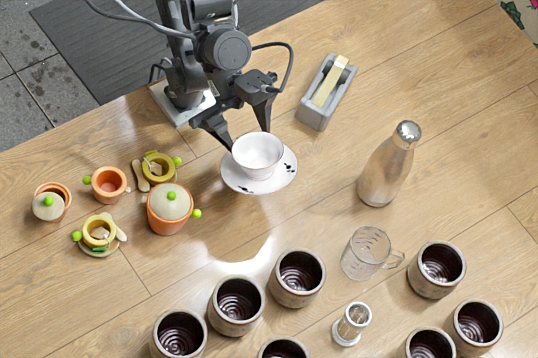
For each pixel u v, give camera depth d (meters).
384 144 1.880
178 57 1.913
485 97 2.158
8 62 2.972
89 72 2.996
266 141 1.859
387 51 2.163
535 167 2.105
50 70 2.984
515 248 2.015
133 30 3.083
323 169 2.014
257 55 2.100
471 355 1.864
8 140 2.865
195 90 1.905
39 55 2.999
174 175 1.938
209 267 1.882
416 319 1.913
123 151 1.952
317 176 2.005
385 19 2.198
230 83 1.801
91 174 1.920
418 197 2.025
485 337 1.903
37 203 1.814
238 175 1.858
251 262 1.902
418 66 2.161
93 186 1.865
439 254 1.944
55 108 2.934
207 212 1.929
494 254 2.001
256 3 3.209
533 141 2.132
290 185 1.985
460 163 2.077
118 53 3.040
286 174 1.853
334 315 1.887
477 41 2.217
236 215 1.937
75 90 2.971
